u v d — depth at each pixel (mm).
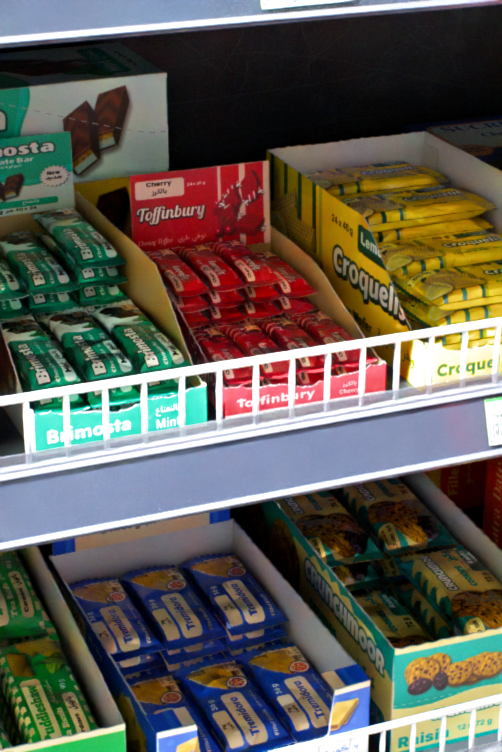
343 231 1154
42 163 1207
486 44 1475
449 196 1215
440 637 1274
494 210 1230
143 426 998
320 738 1188
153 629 1287
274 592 1309
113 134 1237
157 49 1363
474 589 1269
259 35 1392
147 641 1251
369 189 1248
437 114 1484
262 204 1221
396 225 1187
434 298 1082
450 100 1483
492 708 1224
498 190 1221
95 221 1191
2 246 1176
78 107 1218
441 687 1198
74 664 1225
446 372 1082
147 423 998
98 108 1225
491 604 1249
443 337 1089
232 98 1404
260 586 1319
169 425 1025
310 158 1281
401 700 1190
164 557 1363
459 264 1143
